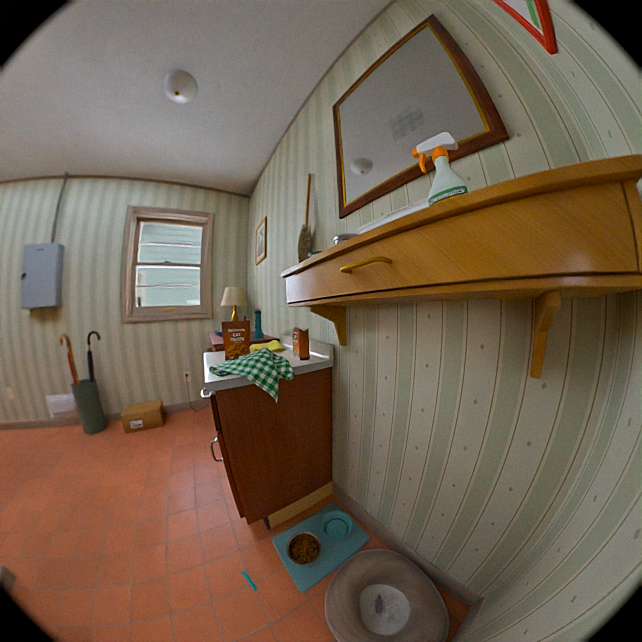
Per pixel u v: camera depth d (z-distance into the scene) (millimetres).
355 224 606
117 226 1134
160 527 477
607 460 85
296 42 439
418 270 258
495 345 303
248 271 1885
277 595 322
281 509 622
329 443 763
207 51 399
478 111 224
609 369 131
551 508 162
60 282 860
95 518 373
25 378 653
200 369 1692
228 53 441
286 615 258
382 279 315
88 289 1039
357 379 649
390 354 530
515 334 270
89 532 299
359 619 220
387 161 453
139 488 637
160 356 1460
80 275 982
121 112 533
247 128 984
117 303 1209
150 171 1144
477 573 232
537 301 211
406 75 319
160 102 595
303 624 233
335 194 676
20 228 537
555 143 141
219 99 709
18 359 616
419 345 452
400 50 294
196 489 739
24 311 659
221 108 777
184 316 1576
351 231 625
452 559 303
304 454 684
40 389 745
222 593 296
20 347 634
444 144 250
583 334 170
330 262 433
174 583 279
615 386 111
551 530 134
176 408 1531
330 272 435
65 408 876
